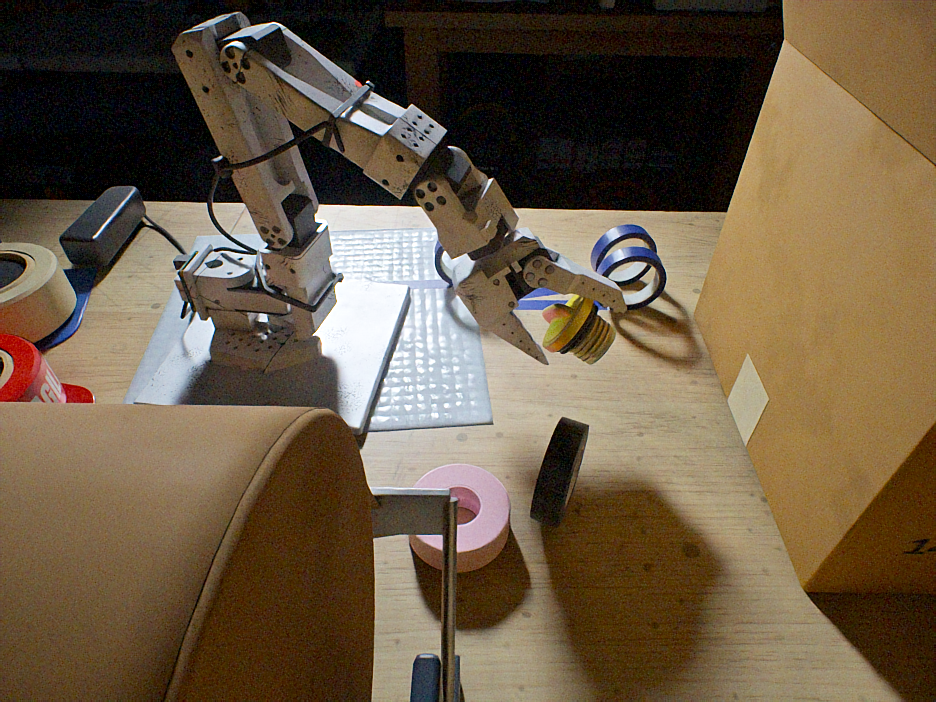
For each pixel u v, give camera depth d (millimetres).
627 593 386
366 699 203
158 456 104
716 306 536
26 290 521
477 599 382
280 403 487
